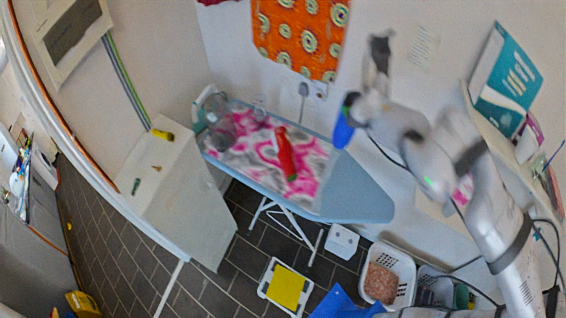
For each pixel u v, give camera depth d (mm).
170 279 1446
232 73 1105
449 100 573
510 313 91
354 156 1078
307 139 959
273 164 897
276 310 1372
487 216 130
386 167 999
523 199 490
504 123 350
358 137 973
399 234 1340
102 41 447
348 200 811
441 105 609
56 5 169
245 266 1529
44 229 935
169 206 792
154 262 1502
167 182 746
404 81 651
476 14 318
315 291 1433
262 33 745
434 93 600
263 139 964
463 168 154
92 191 1838
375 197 814
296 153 922
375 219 769
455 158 164
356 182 850
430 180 183
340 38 627
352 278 1465
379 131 321
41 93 244
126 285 1367
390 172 1005
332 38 637
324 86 836
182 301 1369
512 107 301
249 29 841
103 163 636
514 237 99
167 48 804
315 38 663
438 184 175
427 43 503
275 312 1365
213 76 1203
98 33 388
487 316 171
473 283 1043
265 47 797
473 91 416
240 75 1087
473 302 1174
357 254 1553
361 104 322
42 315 503
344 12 555
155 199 698
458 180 167
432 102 628
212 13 851
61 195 1790
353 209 792
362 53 677
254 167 890
